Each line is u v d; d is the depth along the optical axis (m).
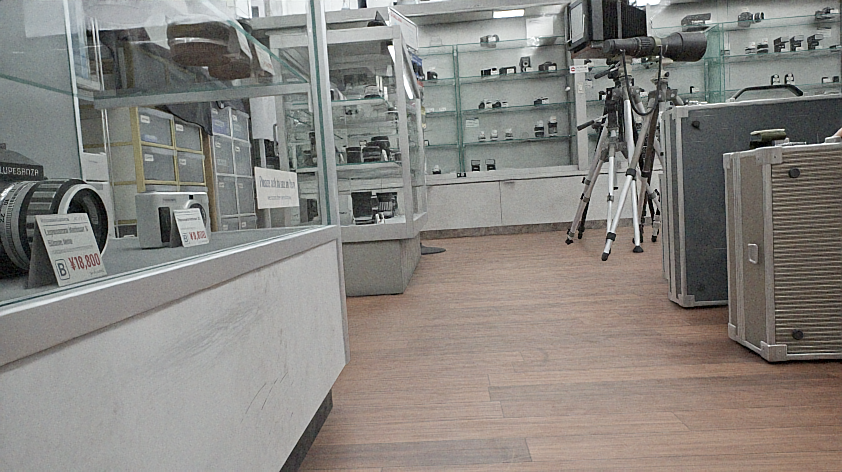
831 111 1.357
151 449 0.331
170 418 0.354
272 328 0.559
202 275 0.403
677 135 1.399
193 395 0.386
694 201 1.406
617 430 0.752
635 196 2.747
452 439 0.758
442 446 0.739
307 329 0.687
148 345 0.334
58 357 0.259
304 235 0.686
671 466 0.648
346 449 0.749
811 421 0.741
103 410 0.289
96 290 0.283
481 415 0.833
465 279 2.171
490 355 1.137
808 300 0.953
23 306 0.236
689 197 1.407
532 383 0.956
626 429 0.754
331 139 0.881
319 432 0.810
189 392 0.381
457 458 0.703
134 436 0.315
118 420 0.301
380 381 1.020
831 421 0.738
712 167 1.396
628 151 2.833
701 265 1.416
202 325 0.406
